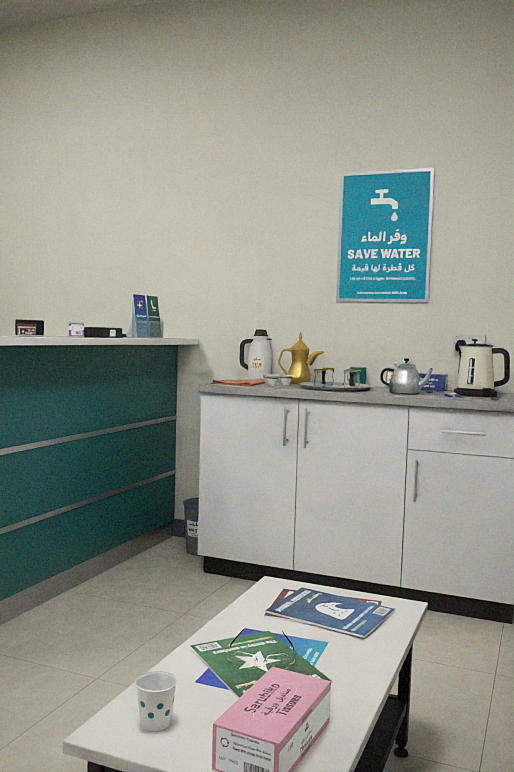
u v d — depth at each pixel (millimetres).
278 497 3133
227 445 3211
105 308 4029
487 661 2512
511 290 3211
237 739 1134
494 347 3254
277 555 3152
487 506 2800
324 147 3495
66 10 3920
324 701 1281
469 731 2056
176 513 3939
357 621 1762
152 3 3799
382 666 1544
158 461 3722
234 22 3631
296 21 3508
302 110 3525
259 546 3182
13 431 2689
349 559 3028
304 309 3586
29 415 2768
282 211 3597
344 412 2996
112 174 3958
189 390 3860
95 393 3167
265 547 3171
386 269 3412
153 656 2478
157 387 3669
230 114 3670
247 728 1141
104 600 2979
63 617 2789
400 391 3003
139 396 3512
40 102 4110
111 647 2538
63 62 4034
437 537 2882
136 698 1378
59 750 1903
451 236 3295
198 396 3842
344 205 3469
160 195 3853
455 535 2854
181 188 3803
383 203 3397
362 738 1263
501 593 2800
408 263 3371
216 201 3731
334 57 3448
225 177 3703
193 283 3811
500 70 3169
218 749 1151
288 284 3609
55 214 4118
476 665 2479
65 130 4057
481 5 3182
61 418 2953
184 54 3747
